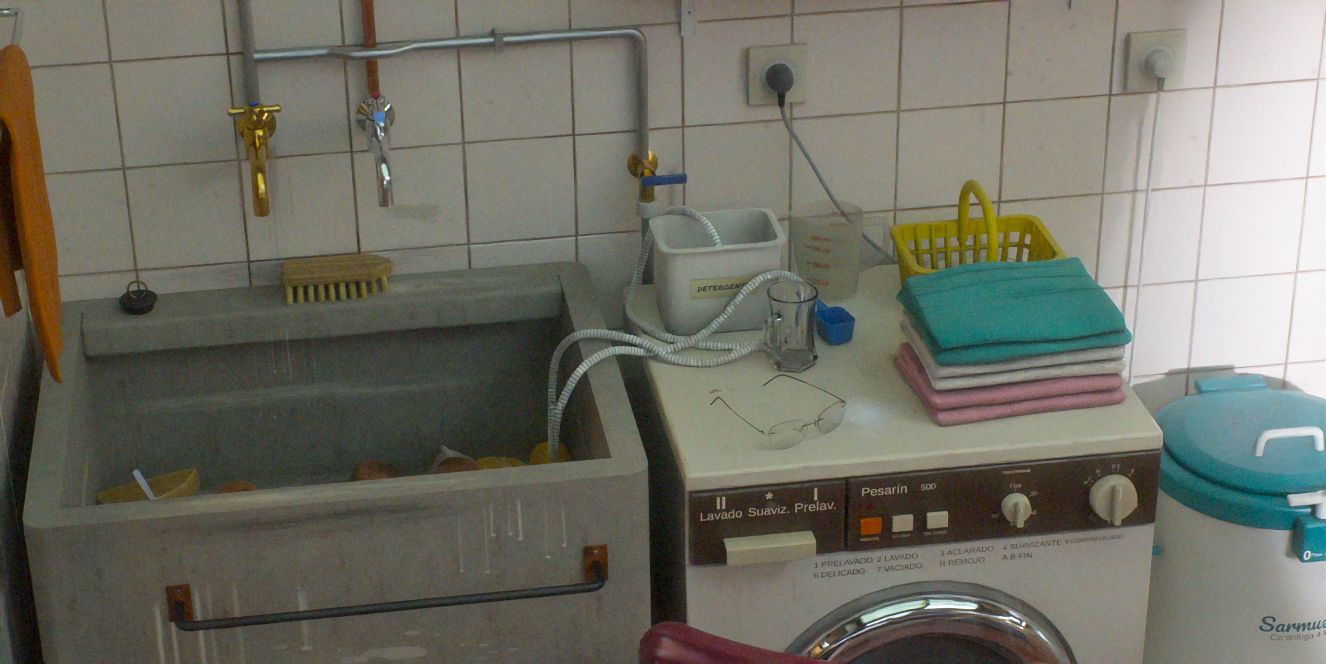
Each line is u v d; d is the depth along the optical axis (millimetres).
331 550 2967
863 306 3391
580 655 3085
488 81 3387
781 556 3034
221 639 3000
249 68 3309
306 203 3427
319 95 3360
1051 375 3096
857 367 3232
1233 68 3541
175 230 3418
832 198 3509
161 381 3465
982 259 3517
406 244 3476
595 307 3383
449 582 3010
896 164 3533
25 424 3317
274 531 2944
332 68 3346
